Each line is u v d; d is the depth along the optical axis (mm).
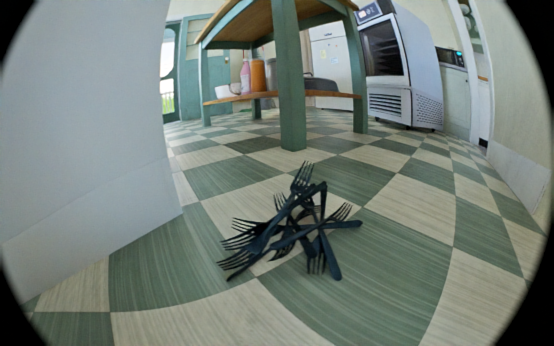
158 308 119
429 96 941
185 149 826
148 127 243
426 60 823
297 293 162
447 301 56
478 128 713
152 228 265
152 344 62
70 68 70
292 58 551
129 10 113
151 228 263
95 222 158
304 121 652
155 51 208
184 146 892
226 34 1248
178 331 96
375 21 928
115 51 139
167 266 192
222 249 238
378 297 127
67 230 97
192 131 1406
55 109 68
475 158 451
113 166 194
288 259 217
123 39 140
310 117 1731
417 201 284
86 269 111
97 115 152
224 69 2627
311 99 4170
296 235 202
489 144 348
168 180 292
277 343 98
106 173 183
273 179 456
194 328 107
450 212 206
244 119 1855
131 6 110
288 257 220
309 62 3842
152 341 66
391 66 1293
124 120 200
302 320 125
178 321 110
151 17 163
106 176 183
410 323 67
